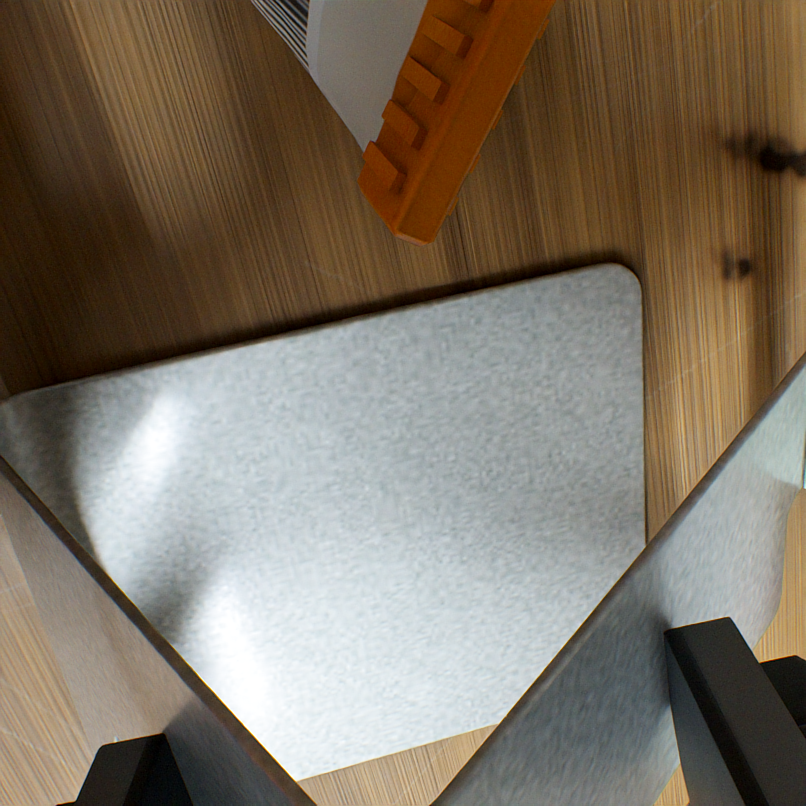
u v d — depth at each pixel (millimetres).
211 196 139
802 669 105
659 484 181
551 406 166
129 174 135
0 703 167
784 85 153
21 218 134
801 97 155
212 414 151
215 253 143
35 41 125
